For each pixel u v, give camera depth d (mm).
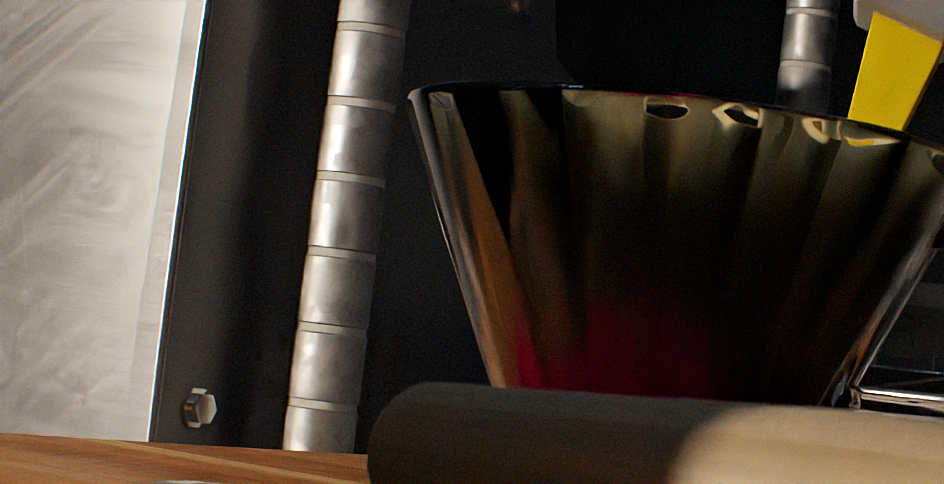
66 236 708
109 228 699
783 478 256
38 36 722
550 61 871
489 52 832
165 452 490
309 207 720
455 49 812
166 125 691
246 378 723
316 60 739
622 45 3783
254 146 715
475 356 845
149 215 692
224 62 697
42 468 391
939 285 3073
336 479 475
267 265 728
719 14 3695
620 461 278
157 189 691
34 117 720
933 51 409
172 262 686
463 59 817
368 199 714
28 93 722
